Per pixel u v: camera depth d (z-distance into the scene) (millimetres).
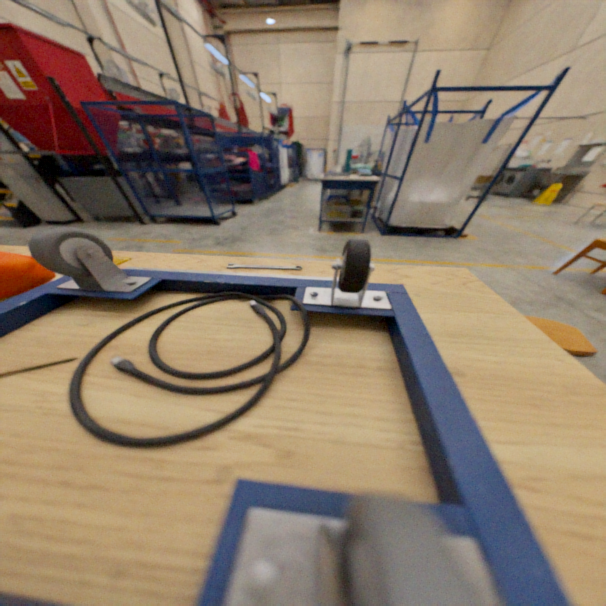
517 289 1880
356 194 4170
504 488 112
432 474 135
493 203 5962
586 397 184
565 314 1574
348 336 245
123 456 144
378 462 143
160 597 98
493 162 5594
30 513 120
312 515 103
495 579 88
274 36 13065
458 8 9153
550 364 214
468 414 145
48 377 195
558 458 146
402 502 64
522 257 2528
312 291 266
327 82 14353
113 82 2918
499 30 9361
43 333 244
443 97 11247
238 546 94
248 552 91
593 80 5559
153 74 9192
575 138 5824
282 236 3131
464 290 337
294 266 398
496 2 8953
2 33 2063
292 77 14335
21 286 286
